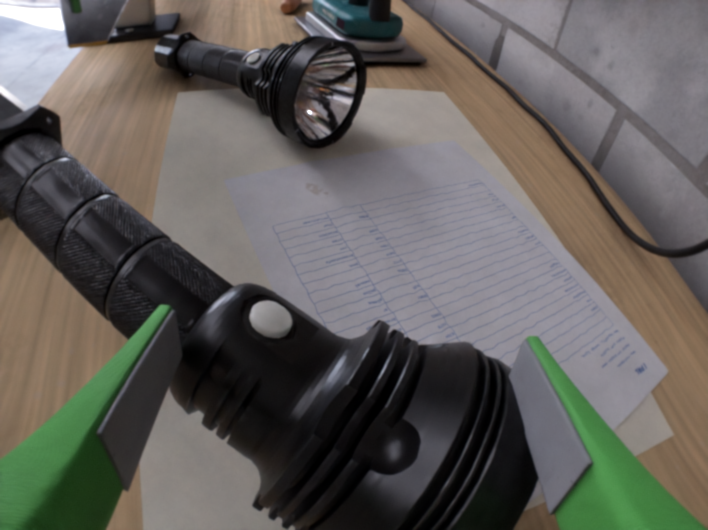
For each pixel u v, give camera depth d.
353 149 0.357
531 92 0.532
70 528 0.050
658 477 0.184
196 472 0.165
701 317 0.281
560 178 0.383
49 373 0.179
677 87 0.310
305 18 0.583
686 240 0.324
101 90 0.389
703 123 0.291
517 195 0.348
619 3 0.352
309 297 0.243
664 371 0.237
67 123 0.339
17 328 0.191
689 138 0.307
